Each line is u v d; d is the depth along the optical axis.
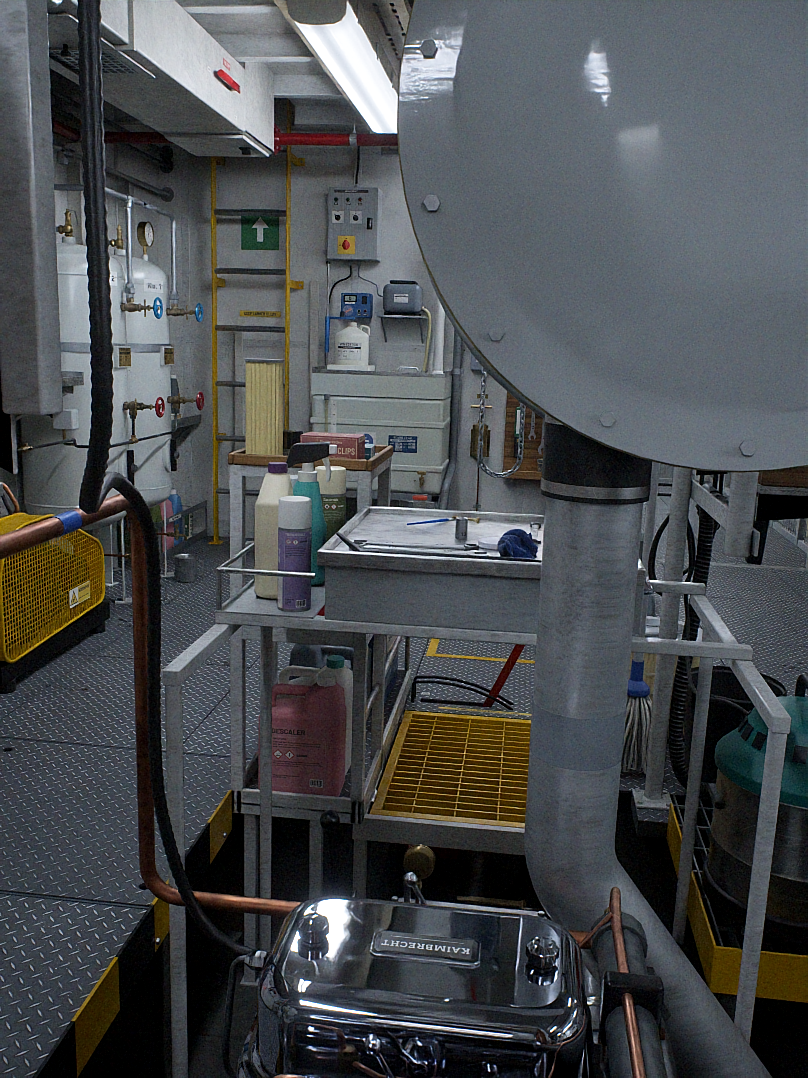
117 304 3.590
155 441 4.090
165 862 1.983
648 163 0.884
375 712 2.406
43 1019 1.517
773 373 0.936
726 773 1.762
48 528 0.849
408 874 1.018
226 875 2.595
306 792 2.197
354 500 5.141
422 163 0.952
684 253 0.898
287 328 4.810
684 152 0.876
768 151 0.864
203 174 4.902
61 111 3.792
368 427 4.600
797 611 4.121
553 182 0.913
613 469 1.025
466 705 2.999
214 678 3.067
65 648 3.310
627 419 0.976
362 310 4.849
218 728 2.674
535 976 0.841
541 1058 0.784
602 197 0.901
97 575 3.399
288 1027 0.808
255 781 2.293
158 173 4.930
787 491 1.553
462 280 0.969
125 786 2.311
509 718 2.822
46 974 1.624
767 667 3.363
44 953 1.679
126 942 1.620
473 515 1.965
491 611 1.547
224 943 1.126
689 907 1.912
